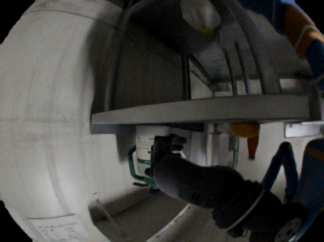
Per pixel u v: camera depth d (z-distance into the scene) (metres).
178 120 0.208
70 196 0.314
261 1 0.163
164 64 0.864
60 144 0.326
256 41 0.148
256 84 1.605
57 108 0.320
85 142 0.412
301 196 0.155
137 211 0.518
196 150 0.427
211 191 0.098
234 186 0.091
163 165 0.130
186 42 0.787
